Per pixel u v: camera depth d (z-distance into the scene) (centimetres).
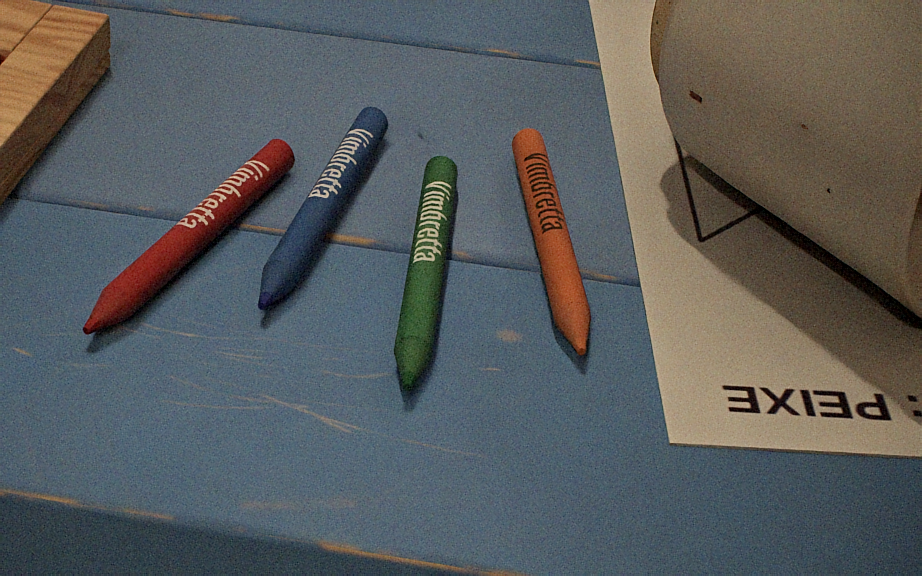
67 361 37.6
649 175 44.5
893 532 34.3
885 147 36.1
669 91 41.7
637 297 40.3
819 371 38.2
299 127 45.9
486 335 38.9
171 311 39.2
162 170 43.9
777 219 43.1
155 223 42.0
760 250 42.0
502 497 34.7
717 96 40.0
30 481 34.5
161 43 49.3
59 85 44.5
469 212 42.9
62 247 41.0
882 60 36.3
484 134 46.0
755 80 38.9
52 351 37.8
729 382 37.8
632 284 41.1
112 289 38.3
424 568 33.3
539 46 50.1
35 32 46.1
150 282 38.9
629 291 40.5
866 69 36.5
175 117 46.1
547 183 42.5
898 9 36.4
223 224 41.2
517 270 41.1
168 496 34.3
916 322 39.8
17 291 39.6
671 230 42.5
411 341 37.2
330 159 43.4
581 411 36.9
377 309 39.5
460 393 37.2
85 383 37.0
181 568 34.5
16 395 36.6
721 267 41.3
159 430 35.9
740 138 39.9
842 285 40.9
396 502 34.4
